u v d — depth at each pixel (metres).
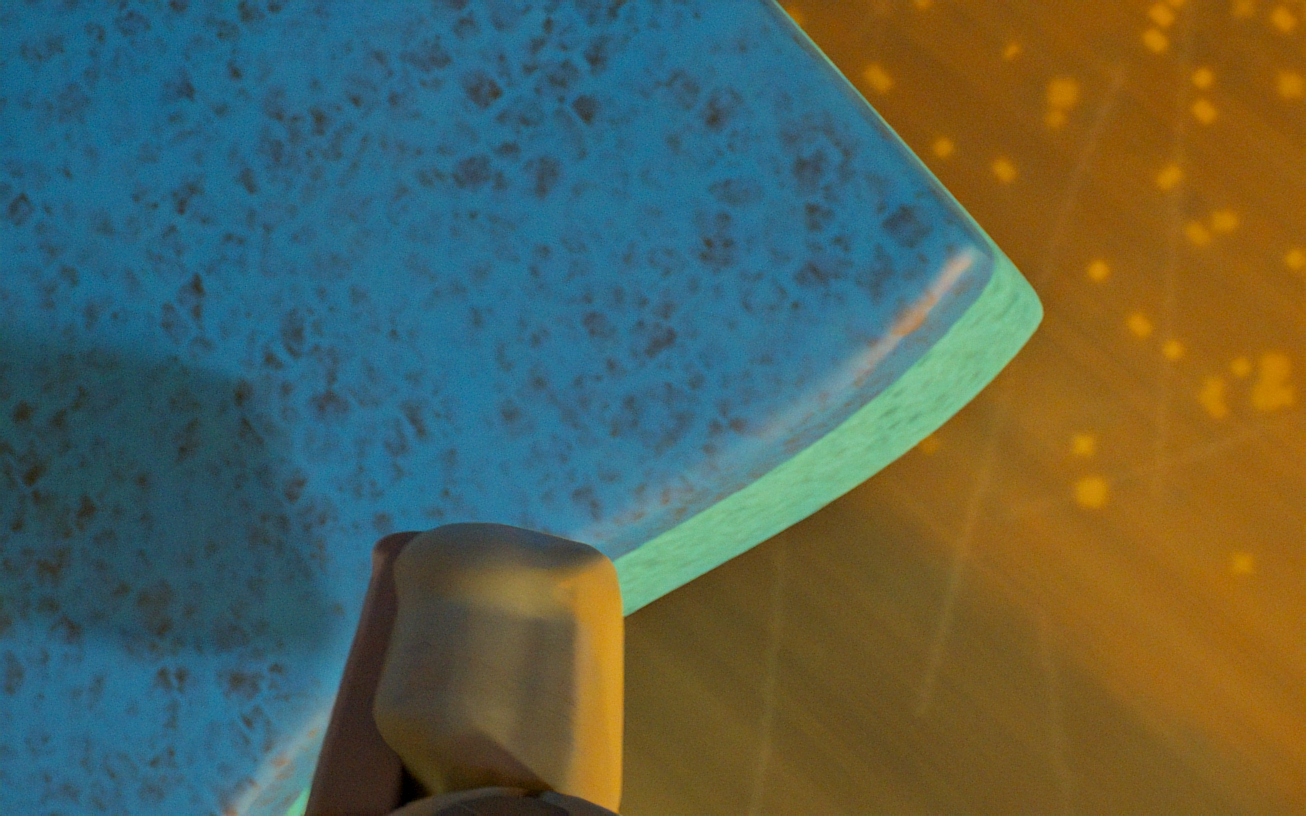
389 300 0.167
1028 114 0.184
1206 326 0.178
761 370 0.159
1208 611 0.176
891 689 0.182
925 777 0.180
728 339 0.160
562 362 0.163
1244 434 0.177
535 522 0.163
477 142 0.167
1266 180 0.178
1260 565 0.175
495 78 0.167
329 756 0.114
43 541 0.173
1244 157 0.179
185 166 0.173
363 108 0.170
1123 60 0.182
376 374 0.167
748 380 0.160
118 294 0.173
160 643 0.169
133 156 0.174
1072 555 0.179
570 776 0.113
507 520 0.163
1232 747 0.174
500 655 0.123
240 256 0.171
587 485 0.162
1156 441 0.178
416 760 0.112
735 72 0.162
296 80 0.171
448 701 0.117
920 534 0.183
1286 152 0.178
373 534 0.166
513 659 0.123
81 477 0.173
